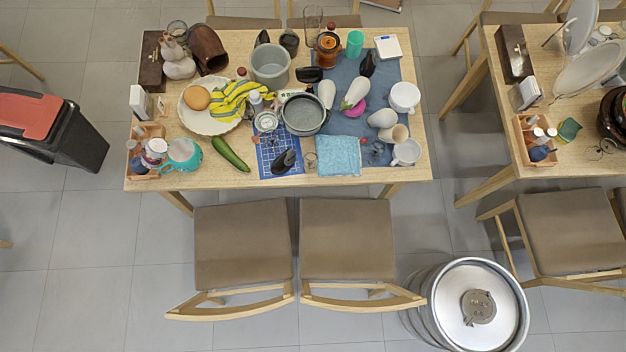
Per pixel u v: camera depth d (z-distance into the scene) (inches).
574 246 63.24
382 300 49.85
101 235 78.60
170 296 74.95
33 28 95.48
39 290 74.64
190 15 98.50
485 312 56.49
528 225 64.38
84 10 97.89
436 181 84.97
